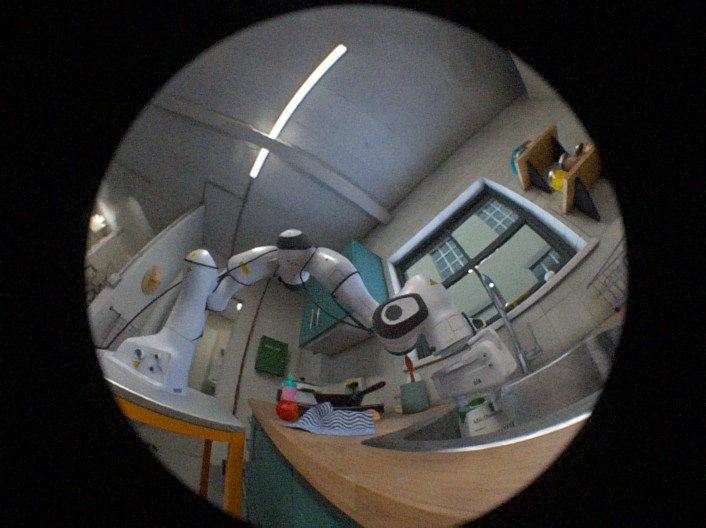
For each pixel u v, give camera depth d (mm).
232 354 1260
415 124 900
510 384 234
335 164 1199
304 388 691
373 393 740
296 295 2397
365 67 516
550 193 299
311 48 342
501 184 574
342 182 1193
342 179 1174
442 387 244
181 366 171
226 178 1095
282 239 443
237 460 93
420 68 474
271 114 756
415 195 1309
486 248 684
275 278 2191
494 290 308
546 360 208
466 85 494
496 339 149
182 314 225
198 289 278
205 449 138
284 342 1816
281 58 365
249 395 1102
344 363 1074
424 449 89
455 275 810
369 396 747
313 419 277
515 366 116
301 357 1765
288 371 1600
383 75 570
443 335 237
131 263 399
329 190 1383
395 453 99
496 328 417
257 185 1238
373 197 1438
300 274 496
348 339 1025
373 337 978
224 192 1199
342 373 1034
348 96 729
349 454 106
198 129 598
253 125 788
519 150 336
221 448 508
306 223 1619
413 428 193
